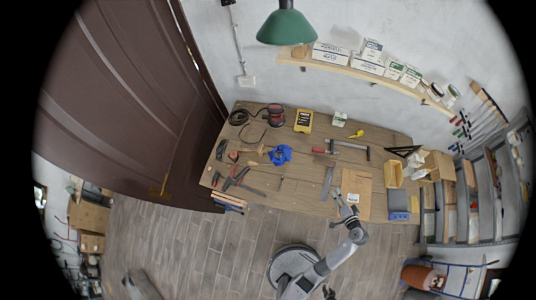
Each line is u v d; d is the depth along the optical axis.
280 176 0.829
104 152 0.280
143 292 0.687
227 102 1.194
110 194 1.406
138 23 0.271
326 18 0.461
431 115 0.692
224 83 0.981
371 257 1.179
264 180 0.821
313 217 1.436
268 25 0.301
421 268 0.784
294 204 0.758
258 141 0.886
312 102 0.991
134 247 1.141
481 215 0.453
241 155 0.893
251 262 1.233
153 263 1.093
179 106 0.746
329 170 0.828
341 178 0.807
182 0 0.382
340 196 0.583
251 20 0.529
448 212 0.816
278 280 0.941
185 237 1.319
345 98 0.871
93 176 0.220
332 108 0.992
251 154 0.894
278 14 0.277
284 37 0.305
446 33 0.240
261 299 1.030
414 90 0.505
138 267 1.004
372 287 1.000
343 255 0.413
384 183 0.780
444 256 0.739
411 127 0.875
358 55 0.512
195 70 0.835
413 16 0.281
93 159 0.225
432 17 0.228
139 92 0.427
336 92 0.852
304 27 0.300
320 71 0.746
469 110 0.455
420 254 1.066
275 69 0.804
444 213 0.860
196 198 0.960
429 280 0.583
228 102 1.192
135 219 1.343
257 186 0.807
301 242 1.326
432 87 0.459
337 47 0.538
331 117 1.004
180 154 0.794
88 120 0.192
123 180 0.370
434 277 0.572
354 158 0.863
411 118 0.803
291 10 0.274
